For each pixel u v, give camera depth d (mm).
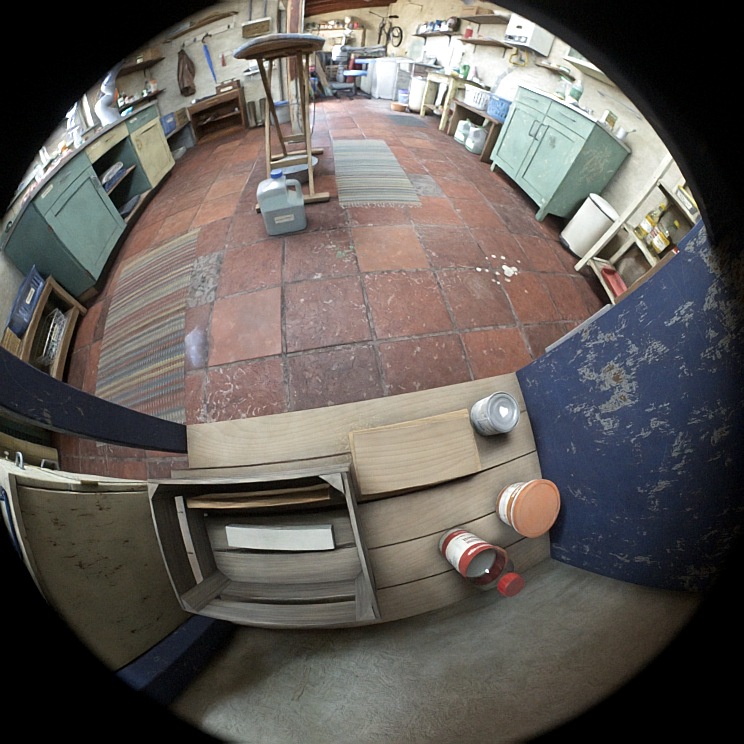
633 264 850
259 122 1708
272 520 408
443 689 132
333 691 146
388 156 1301
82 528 138
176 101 842
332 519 423
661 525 141
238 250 893
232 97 1113
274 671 181
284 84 1689
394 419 512
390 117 1830
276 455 464
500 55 663
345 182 1117
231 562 359
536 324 891
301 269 872
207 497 339
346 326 801
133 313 748
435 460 453
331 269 881
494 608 332
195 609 194
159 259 860
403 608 365
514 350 831
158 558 312
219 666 144
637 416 237
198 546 323
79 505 157
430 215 1060
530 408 527
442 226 1037
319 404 708
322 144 1356
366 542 419
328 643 301
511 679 107
